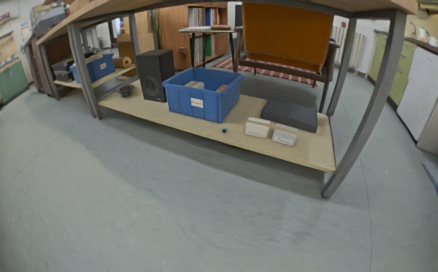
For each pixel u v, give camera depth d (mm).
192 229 581
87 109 1327
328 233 525
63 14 1243
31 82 2698
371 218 528
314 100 1409
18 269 230
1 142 913
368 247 428
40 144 928
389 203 558
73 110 1333
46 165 770
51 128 1100
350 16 588
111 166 813
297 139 767
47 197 597
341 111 1271
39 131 1067
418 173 650
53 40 1237
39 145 918
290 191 704
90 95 1035
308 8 677
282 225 581
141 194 694
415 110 909
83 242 474
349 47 679
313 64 1044
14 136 1003
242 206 659
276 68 1129
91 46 4179
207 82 1093
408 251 323
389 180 669
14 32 1684
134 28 1194
